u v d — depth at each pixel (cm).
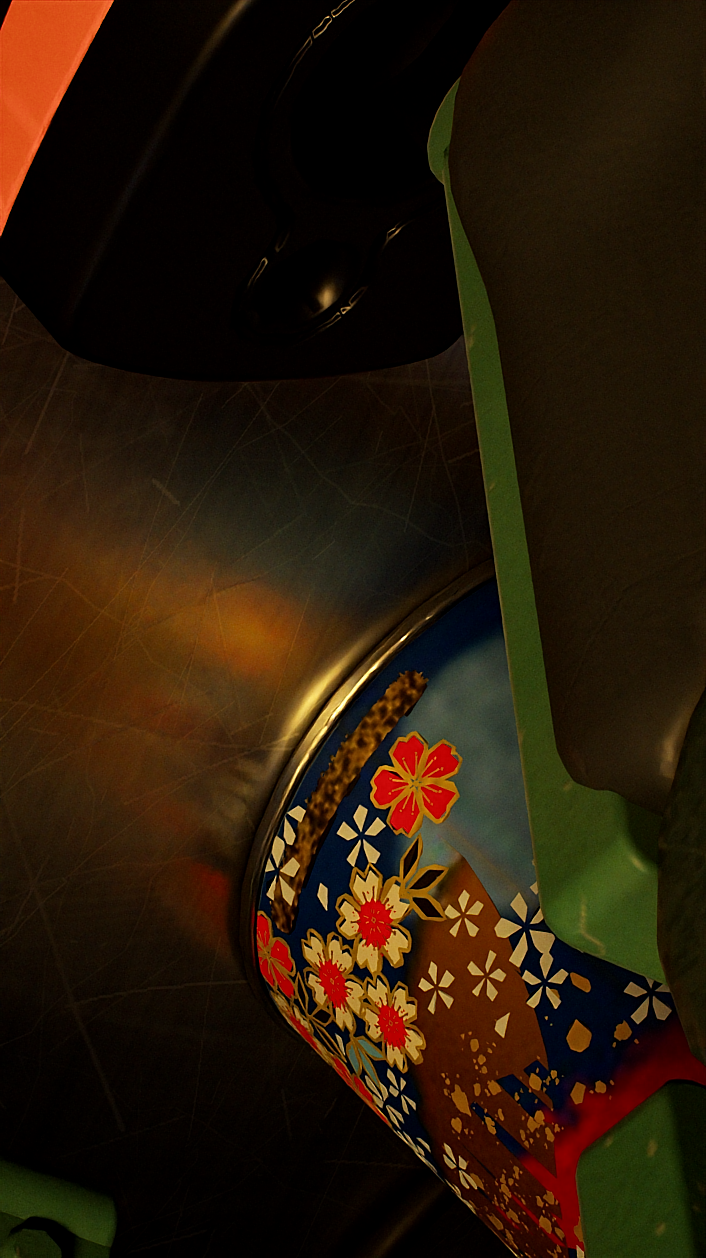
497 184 9.3
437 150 10.1
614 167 9.0
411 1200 44.5
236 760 37.5
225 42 19.7
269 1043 40.9
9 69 21.0
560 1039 35.0
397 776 37.1
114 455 33.5
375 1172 44.1
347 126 22.1
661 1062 34.1
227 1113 41.2
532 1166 35.5
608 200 8.9
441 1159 37.4
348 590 37.0
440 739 37.0
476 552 38.1
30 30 20.8
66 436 33.0
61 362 32.4
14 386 32.1
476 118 9.6
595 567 8.2
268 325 22.0
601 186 9.0
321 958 37.9
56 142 20.7
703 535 8.0
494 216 9.3
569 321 8.8
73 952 37.5
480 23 21.9
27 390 32.3
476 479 37.3
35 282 21.1
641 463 8.3
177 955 38.8
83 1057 38.8
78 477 33.4
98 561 34.2
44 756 35.4
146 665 35.6
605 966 34.8
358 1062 38.1
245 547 35.5
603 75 9.1
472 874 36.1
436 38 22.2
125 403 33.2
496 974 35.7
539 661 8.4
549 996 35.2
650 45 9.1
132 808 36.8
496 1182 36.2
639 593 8.0
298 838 37.9
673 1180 7.1
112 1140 40.0
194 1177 41.6
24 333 31.8
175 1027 39.5
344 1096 42.6
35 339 32.0
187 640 35.8
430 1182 44.5
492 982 35.7
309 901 37.9
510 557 8.7
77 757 35.7
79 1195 14.3
